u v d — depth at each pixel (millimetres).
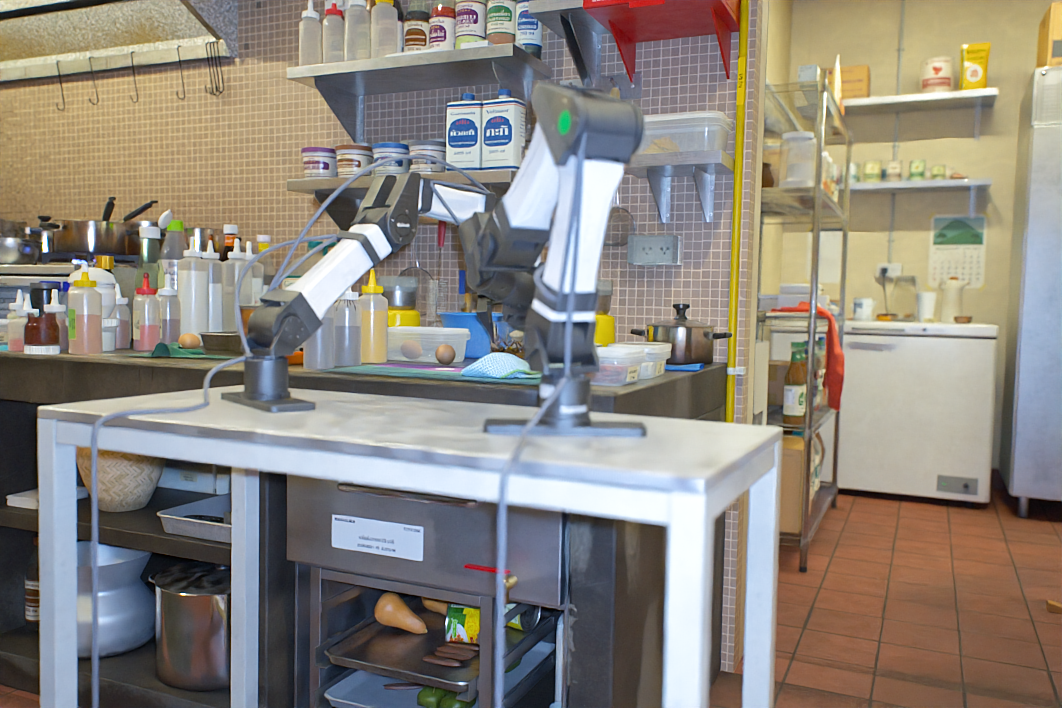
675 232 2224
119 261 2717
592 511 877
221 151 2816
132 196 2984
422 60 2225
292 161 2704
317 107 2656
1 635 2174
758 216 2265
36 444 2248
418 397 1520
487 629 1591
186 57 2817
